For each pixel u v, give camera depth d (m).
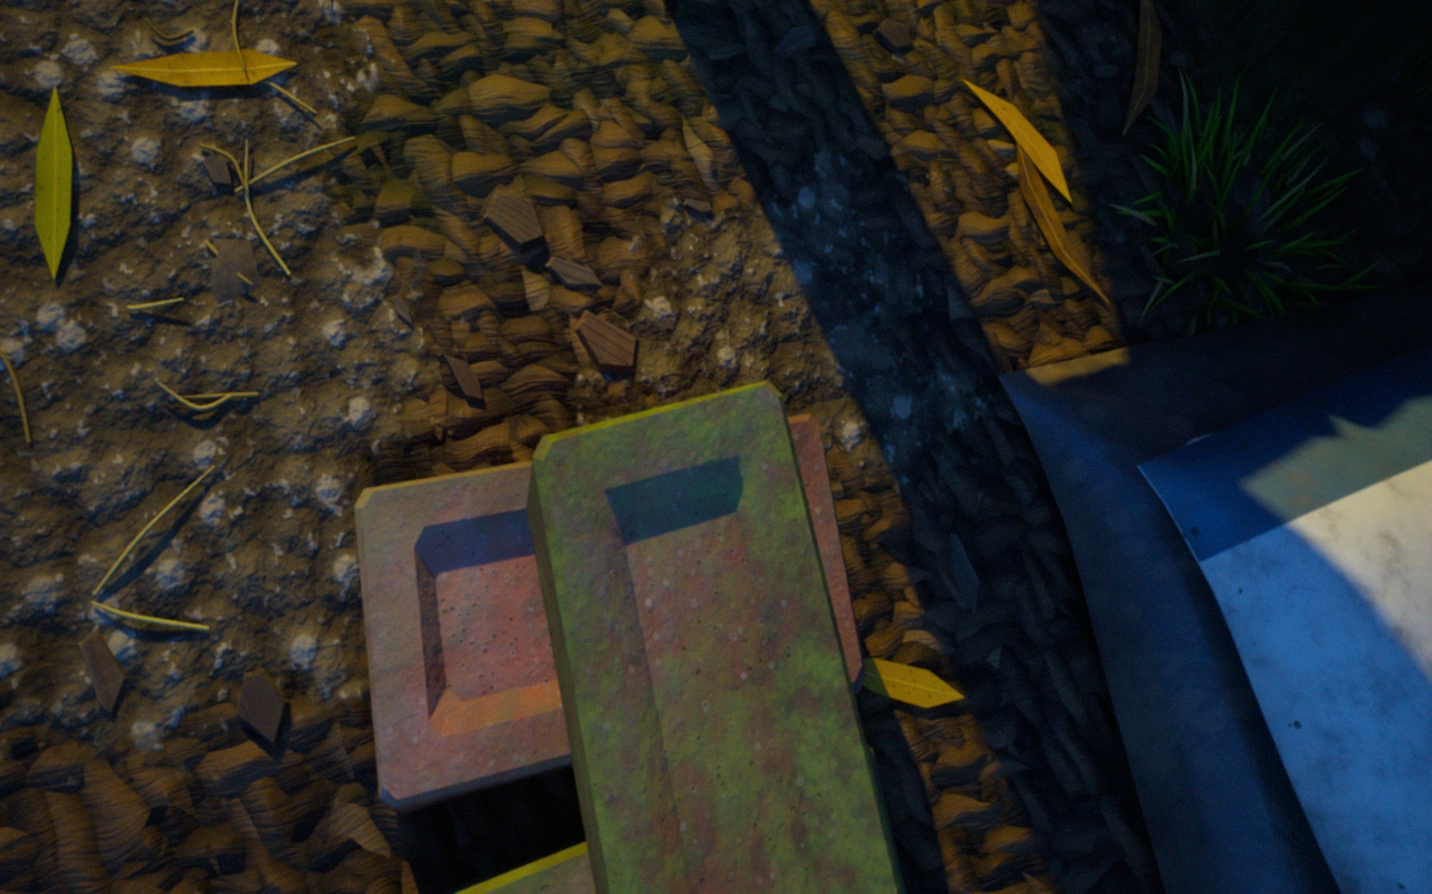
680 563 0.347
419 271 0.476
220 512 0.430
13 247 0.436
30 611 0.406
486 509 0.394
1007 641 0.506
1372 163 0.642
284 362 0.451
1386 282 0.623
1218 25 0.641
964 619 0.503
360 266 0.470
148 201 0.454
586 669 0.324
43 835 0.390
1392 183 0.643
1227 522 0.430
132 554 0.418
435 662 0.379
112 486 0.423
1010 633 0.508
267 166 0.470
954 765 0.484
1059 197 0.580
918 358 0.533
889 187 0.554
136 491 0.424
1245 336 0.560
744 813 0.332
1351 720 0.399
